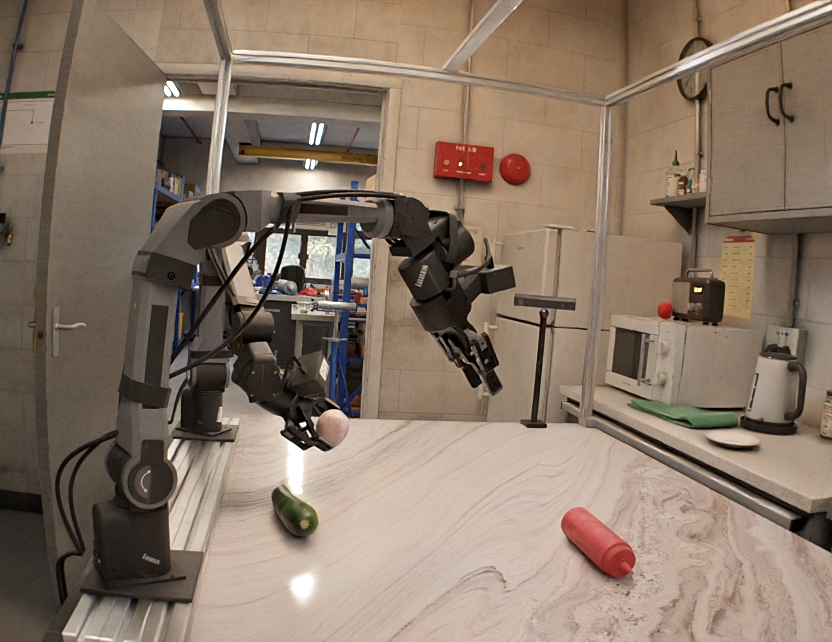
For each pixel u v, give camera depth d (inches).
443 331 37.54
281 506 38.93
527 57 117.21
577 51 118.85
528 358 100.03
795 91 59.86
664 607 30.49
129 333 26.32
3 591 78.09
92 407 85.27
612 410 77.28
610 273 97.68
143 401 25.75
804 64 57.81
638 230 117.22
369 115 221.81
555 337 97.06
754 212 68.57
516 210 119.80
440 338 37.59
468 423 72.31
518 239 107.16
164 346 26.17
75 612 22.69
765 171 66.16
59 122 66.82
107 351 90.79
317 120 223.85
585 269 96.86
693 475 59.14
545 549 38.29
